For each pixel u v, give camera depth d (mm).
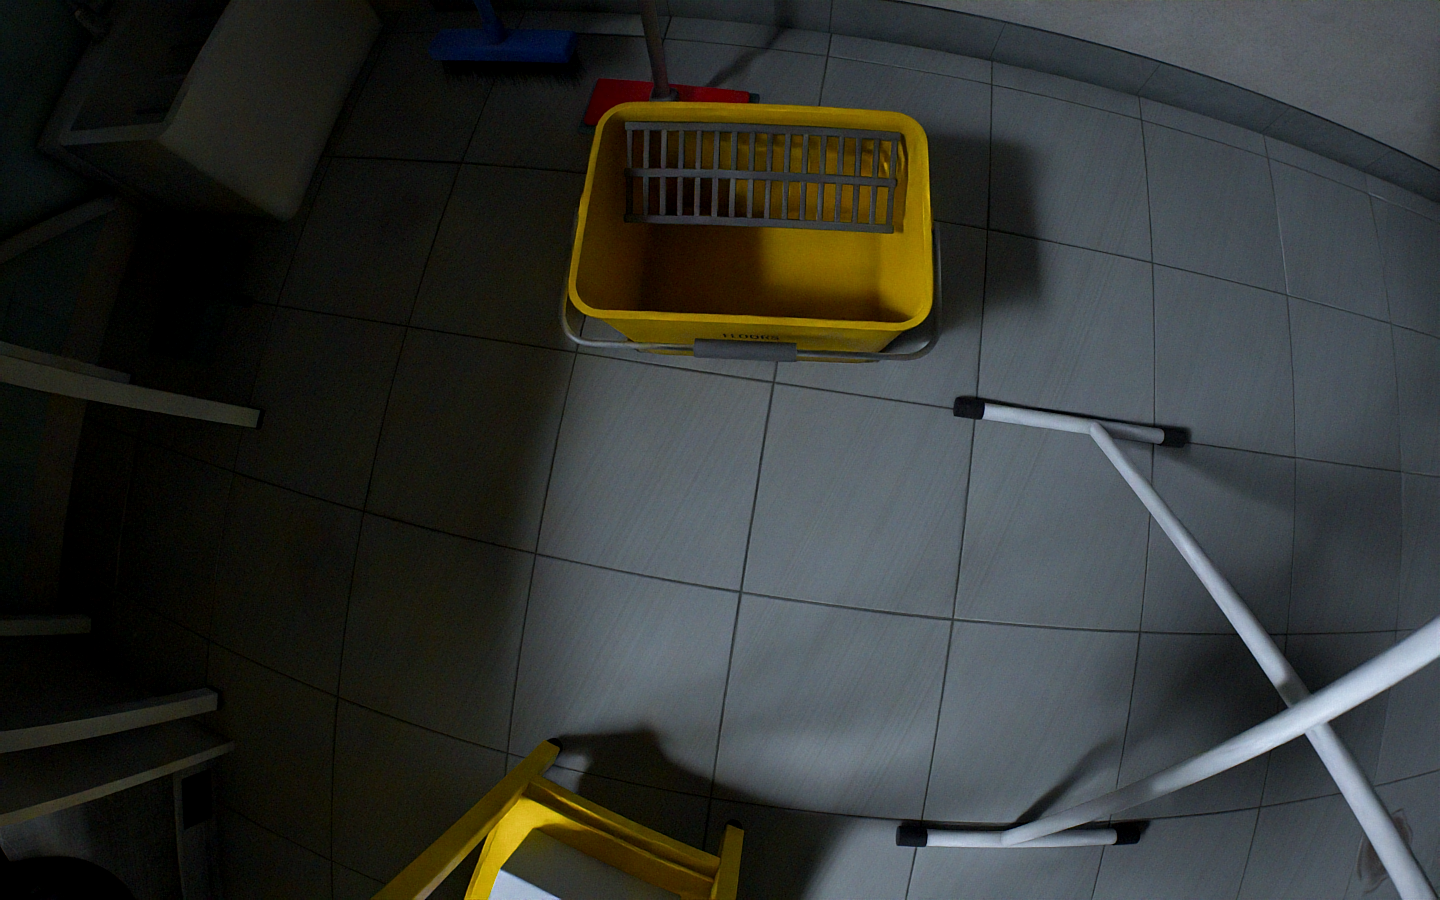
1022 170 969
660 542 817
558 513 820
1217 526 843
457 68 989
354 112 965
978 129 984
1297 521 847
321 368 854
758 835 727
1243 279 942
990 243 935
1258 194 985
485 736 742
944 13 928
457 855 437
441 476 825
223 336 859
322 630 761
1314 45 778
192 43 647
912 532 831
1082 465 860
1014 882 715
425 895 380
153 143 610
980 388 881
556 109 970
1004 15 915
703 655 785
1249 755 354
